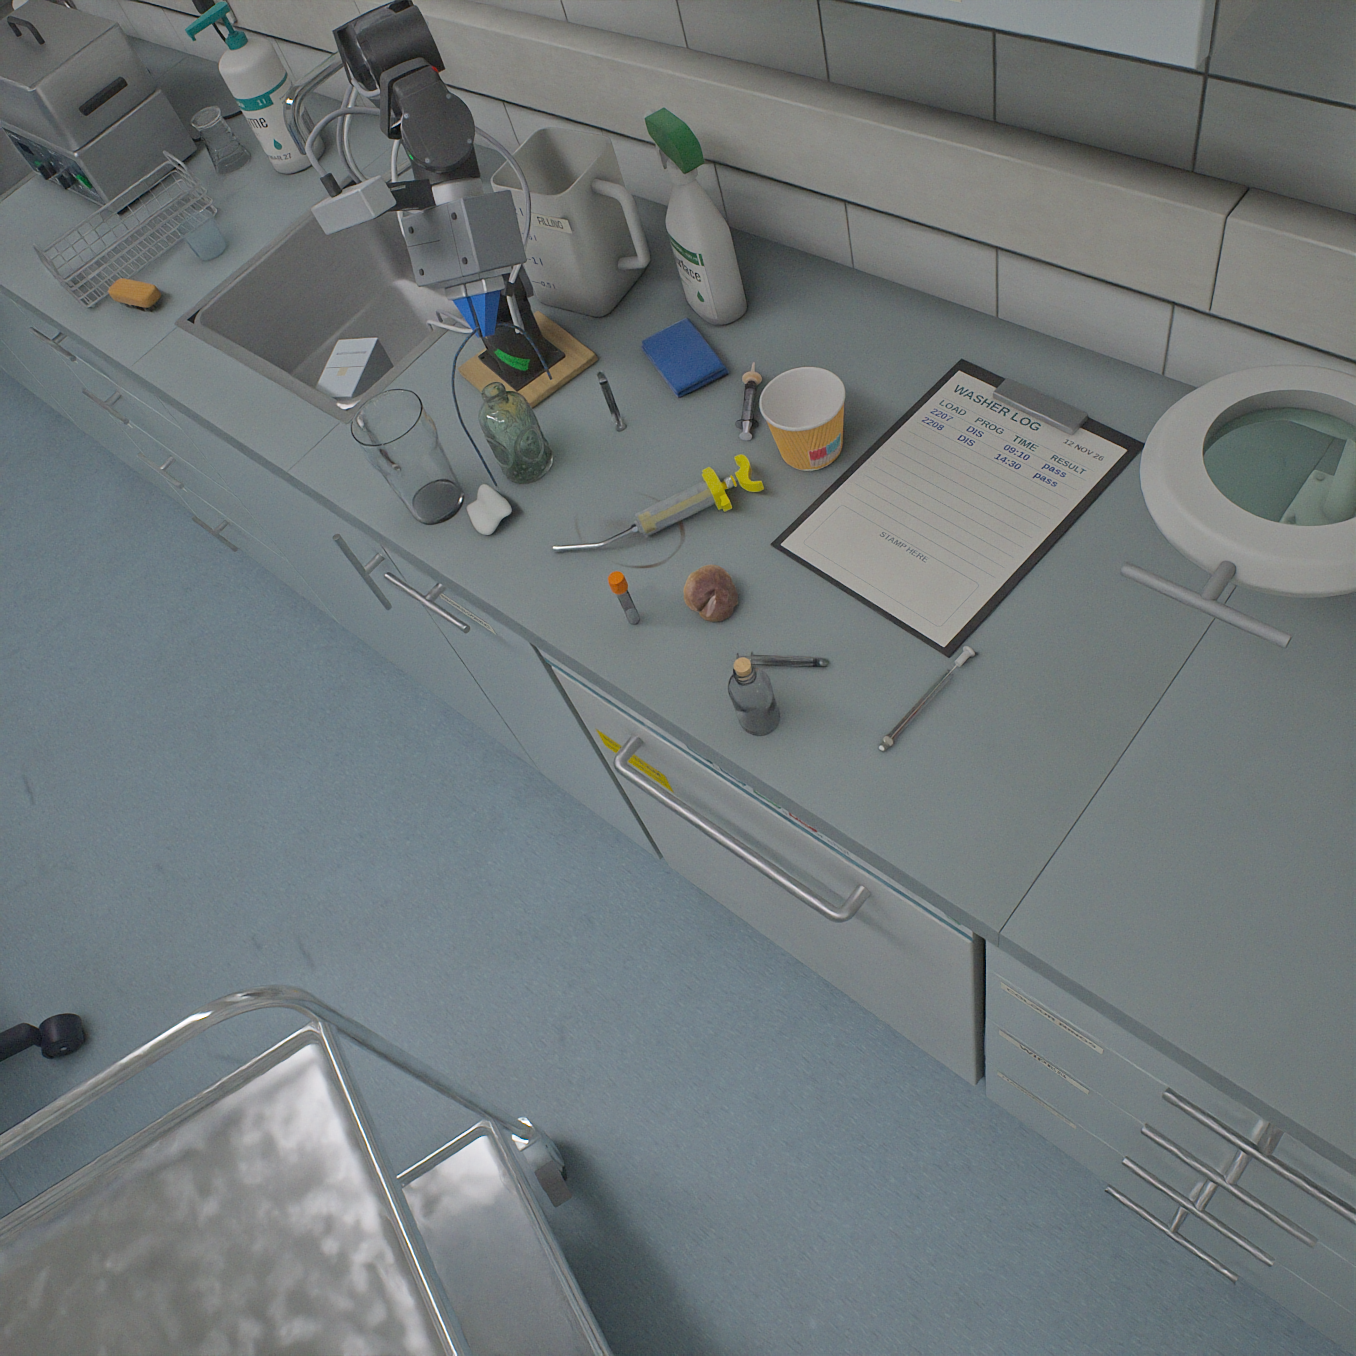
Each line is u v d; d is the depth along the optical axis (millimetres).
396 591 1699
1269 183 971
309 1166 1124
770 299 1432
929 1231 1610
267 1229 1099
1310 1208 1009
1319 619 1021
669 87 1329
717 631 1176
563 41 1407
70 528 2947
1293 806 936
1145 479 820
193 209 1886
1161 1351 1460
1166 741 995
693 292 1410
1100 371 1241
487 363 1471
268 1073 1190
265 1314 1054
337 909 2137
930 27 1086
